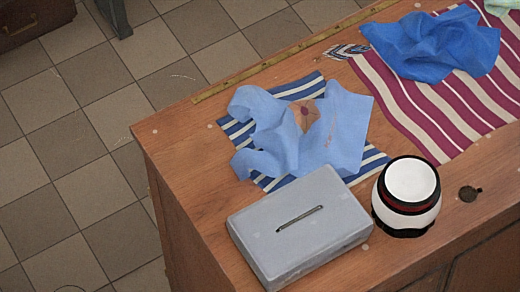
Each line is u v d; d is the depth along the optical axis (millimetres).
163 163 2256
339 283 2100
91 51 3522
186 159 2260
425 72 2360
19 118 3385
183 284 2736
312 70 2378
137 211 3197
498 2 2445
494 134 2279
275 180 2228
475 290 2531
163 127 2305
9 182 3260
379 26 2436
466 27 2380
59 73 3477
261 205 2103
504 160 2244
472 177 2223
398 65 2335
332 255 2097
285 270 2031
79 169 3280
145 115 3382
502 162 2241
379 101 2329
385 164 2243
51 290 3064
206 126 2304
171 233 2531
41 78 3467
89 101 3415
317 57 2393
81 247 3136
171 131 2299
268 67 2384
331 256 2099
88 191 3237
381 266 2118
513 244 2409
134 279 3078
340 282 2102
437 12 2459
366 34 2415
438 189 2066
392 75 2366
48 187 3248
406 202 2051
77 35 3559
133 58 3504
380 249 2138
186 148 2275
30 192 3240
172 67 3481
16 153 3315
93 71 3478
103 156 3303
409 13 2439
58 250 3133
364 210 2099
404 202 2051
